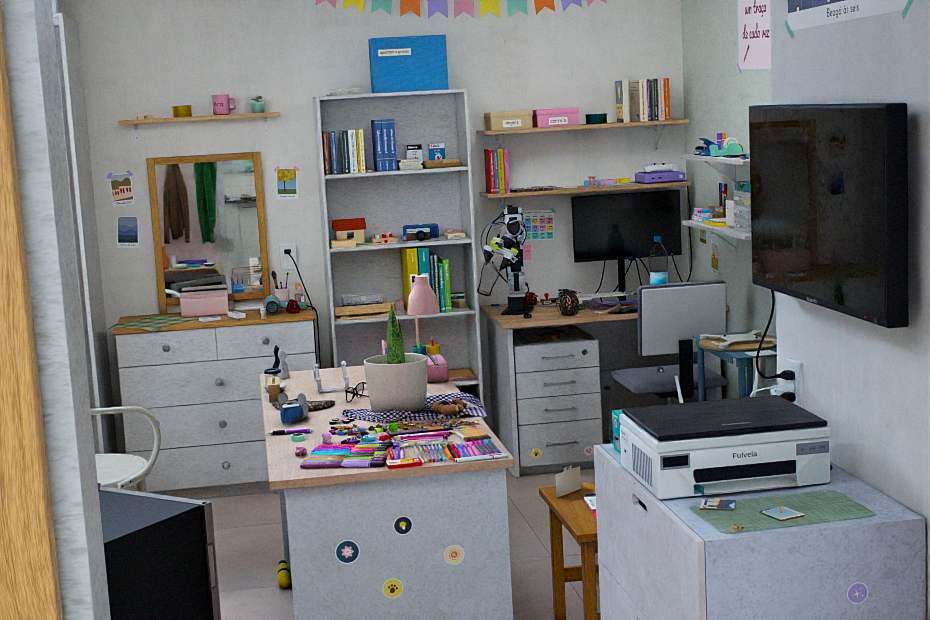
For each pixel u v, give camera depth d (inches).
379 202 264.89
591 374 254.48
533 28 265.64
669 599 114.84
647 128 271.86
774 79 133.07
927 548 109.44
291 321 248.73
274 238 263.54
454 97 264.32
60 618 46.07
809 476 118.88
